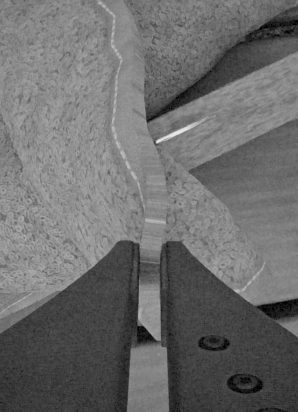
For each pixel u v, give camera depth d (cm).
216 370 7.9
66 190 16.1
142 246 11.8
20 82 17.7
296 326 29.7
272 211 29.3
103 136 14.3
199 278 11.1
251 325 9.3
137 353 29.4
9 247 18.1
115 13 17.5
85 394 7.4
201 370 8.0
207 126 18.7
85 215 15.4
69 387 7.5
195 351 8.5
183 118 18.6
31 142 17.1
